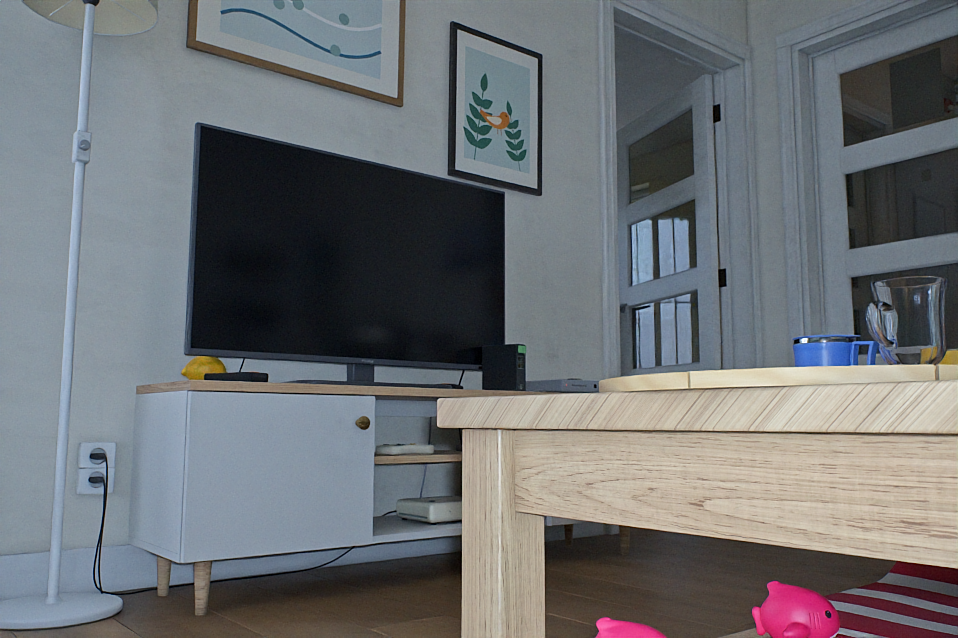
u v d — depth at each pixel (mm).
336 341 2163
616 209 3316
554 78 3165
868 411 501
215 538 1756
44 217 2012
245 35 2368
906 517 517
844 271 3672
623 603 1911
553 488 764
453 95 2815
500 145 2936
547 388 2589
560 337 3055
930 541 505
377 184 2288
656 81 5598
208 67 2307
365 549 2454
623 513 696
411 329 2313
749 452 608
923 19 3488
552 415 715
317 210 2164
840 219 3705
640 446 688
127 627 1674
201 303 1950
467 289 2450
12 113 1989
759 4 3999
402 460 2099
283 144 2121
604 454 718
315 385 1935
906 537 517
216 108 2311
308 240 2140
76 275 1867
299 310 2105
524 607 799
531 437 793
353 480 1973
